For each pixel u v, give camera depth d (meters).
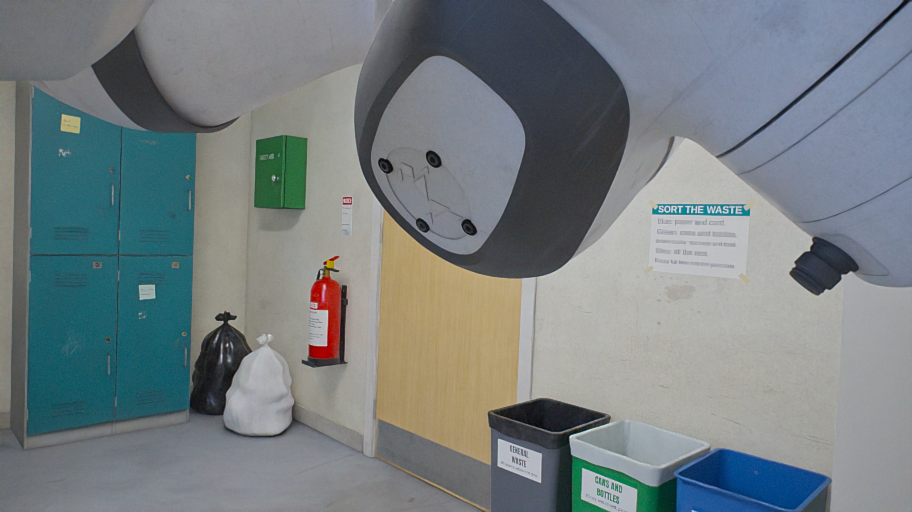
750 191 1.692
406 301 2.797
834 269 0.135
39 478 2.575
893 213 0.114
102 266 3.042
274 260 3.736
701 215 1.792
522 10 0.133
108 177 3.039
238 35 0.296
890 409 1.040
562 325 2.155
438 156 0.164
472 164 0.158
